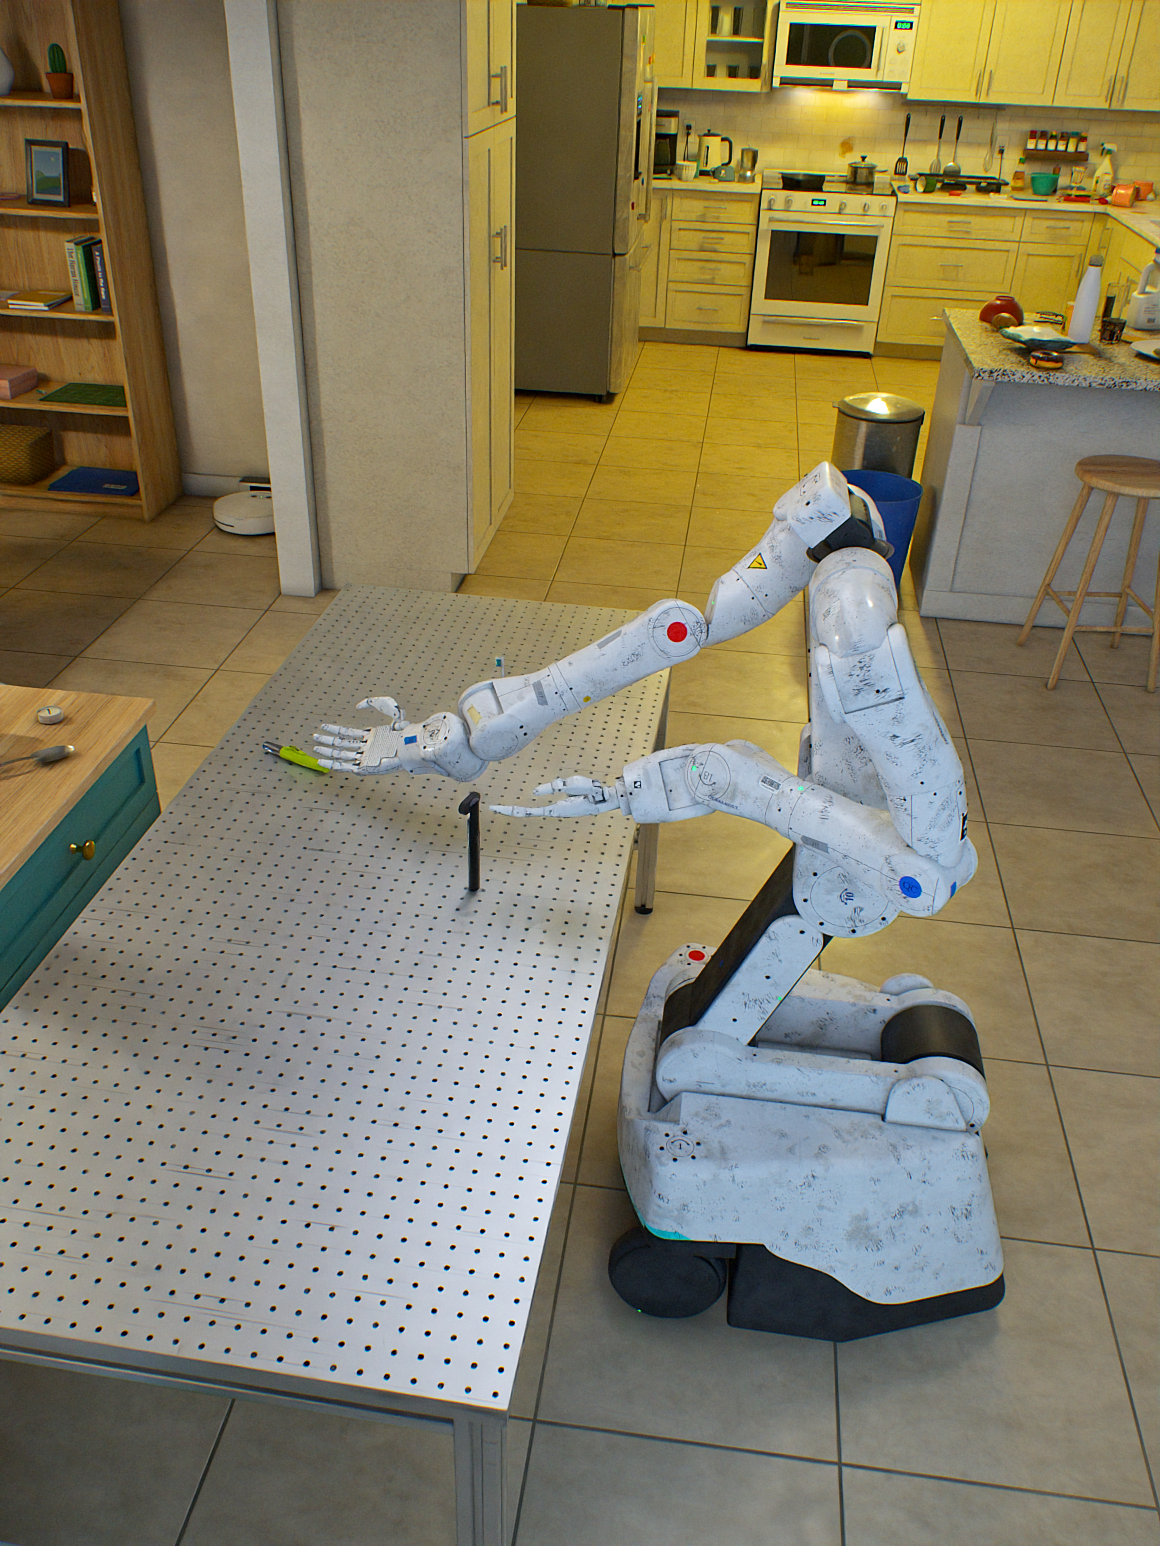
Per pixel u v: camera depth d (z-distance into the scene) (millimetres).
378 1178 1385
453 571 4464
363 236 3926
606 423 6416
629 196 6168
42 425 5249
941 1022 2039
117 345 5037
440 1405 1176
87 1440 1892
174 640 4164
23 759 1955
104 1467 1859
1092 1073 2619
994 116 7546
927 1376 2028
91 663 4006
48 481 5148
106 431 5228
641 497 5498
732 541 5094
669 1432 1934
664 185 7387
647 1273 2033
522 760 2143
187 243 4812
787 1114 1980
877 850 1548
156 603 4402
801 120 7683
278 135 3745
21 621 4244
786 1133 1947
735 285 7664
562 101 5991
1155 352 3806
